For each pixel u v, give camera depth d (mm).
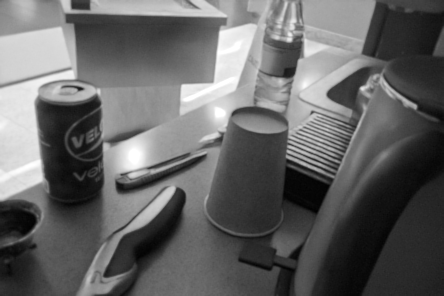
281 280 357
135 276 357
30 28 3922
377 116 252
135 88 2221
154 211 410
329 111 738
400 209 180
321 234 300
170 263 387
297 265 341
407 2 351
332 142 543
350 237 184
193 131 614
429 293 240
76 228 412
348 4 4360
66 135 394
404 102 230
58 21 4229
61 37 3782
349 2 4347
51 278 357
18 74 2949
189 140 590
